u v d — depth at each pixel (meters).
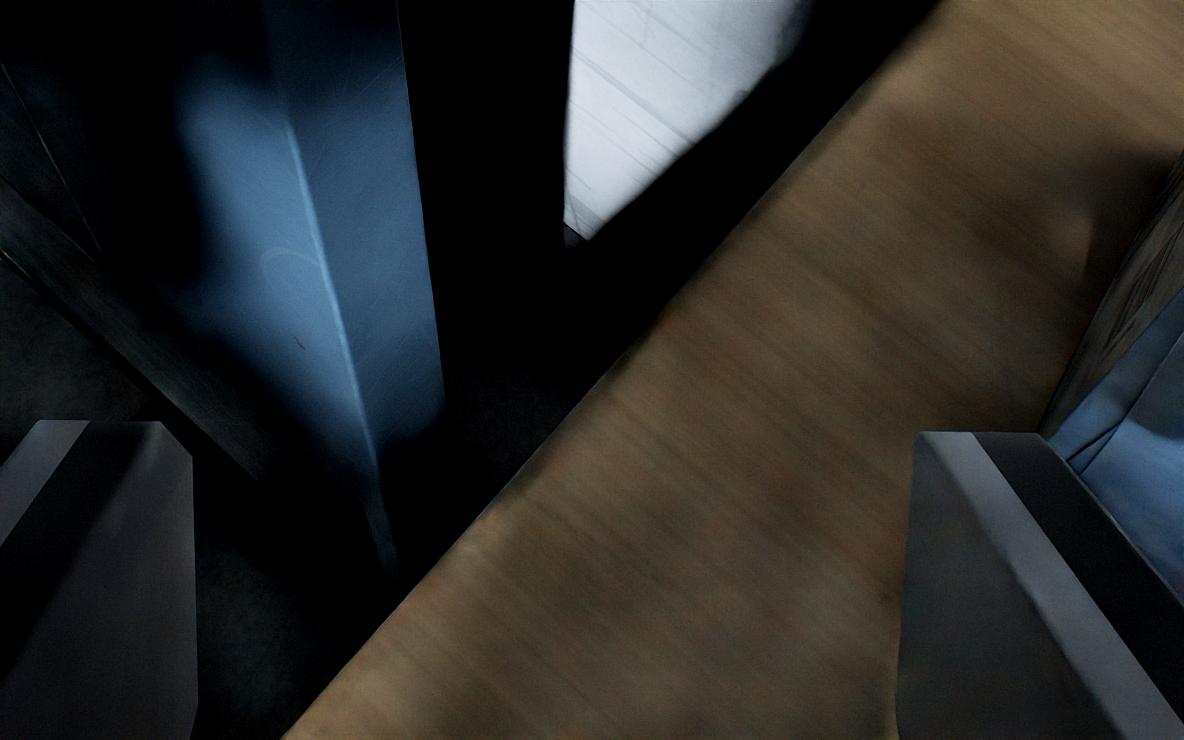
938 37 0.316
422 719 0.256
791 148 0.709
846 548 0.270
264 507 0.984
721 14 0.672
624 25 0.737
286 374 0.672
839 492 0.274
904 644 0.108
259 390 0.747
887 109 0.309
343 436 0.679
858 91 0.313
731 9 0.664
